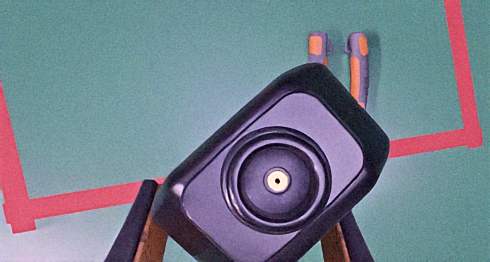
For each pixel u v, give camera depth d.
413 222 0.486
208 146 0.063
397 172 0.478
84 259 0.408
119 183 0.412
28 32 0.388
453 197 0.496
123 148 0.411
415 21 0.475
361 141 0.070
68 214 0.403
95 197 0.407
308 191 0.052
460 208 0.499
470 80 0.494
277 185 0.051
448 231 0.497
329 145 0.059
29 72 0.390
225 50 0.429
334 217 0.067
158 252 0.085
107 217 0.411
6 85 0.386
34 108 0.392
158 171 0.420
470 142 0.498
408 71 0.476
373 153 0.071
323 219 0.066
